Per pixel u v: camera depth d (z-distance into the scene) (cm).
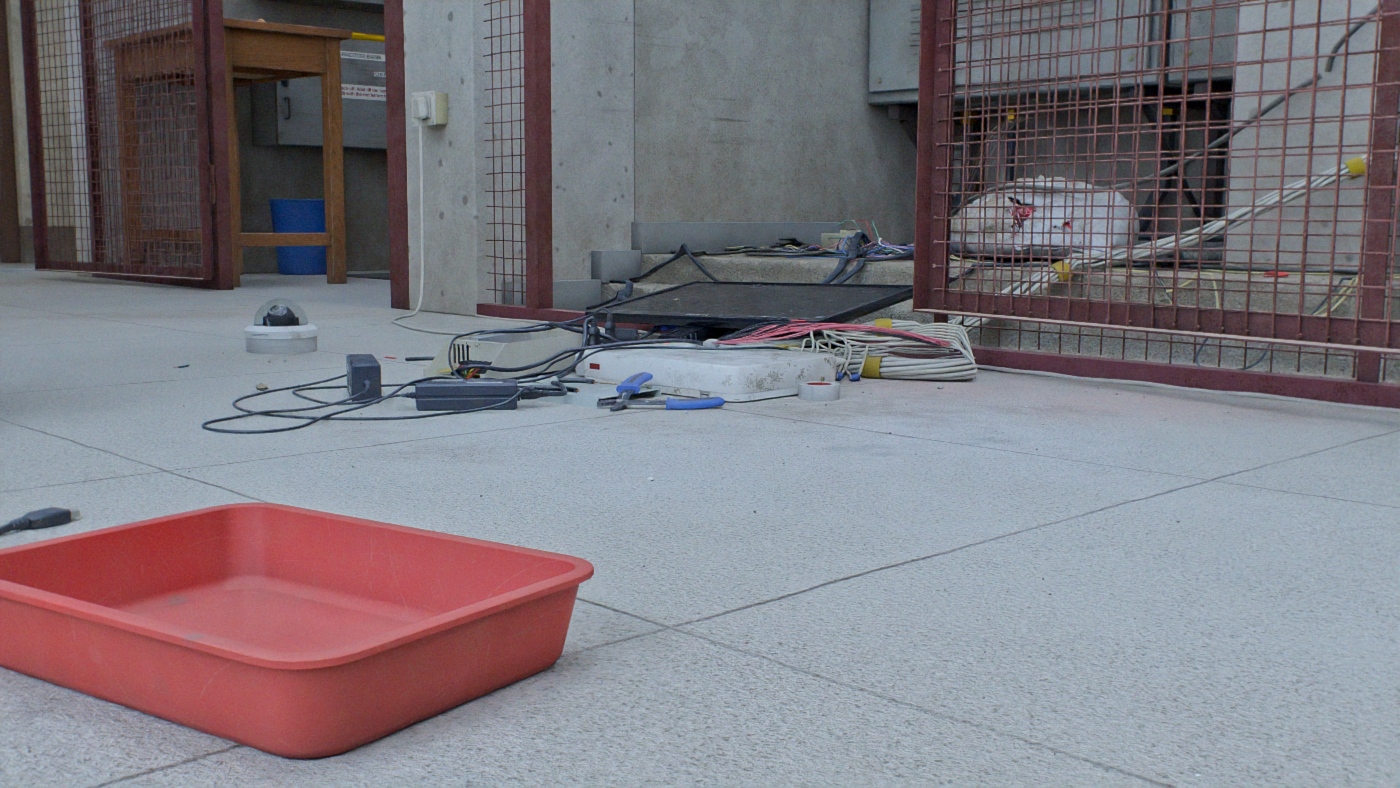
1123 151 369.4
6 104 587.2
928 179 207.4
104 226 431.4
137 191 441.5
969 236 288.6
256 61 417.8
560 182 315.7
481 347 191.1
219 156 397.0
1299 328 158.1
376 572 78.4
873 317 261.8
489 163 302.6
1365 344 152.2
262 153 511.7
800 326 187.4
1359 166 230.5
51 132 595.2
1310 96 243.2
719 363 169.9
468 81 299.0
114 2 472.3
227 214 400.1
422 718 61.8
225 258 400.9
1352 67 237.7
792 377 173.8
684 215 341.6
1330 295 154.7
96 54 470.0
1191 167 355.8
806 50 364.4
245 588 82.6
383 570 78.1
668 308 240.4
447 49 304.0
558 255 317.3
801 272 290.6
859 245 307.8
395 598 77.5
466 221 303.9
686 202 341.6
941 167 205.8
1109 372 190.2
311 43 428.9
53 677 66.0
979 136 399.0
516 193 308.0
